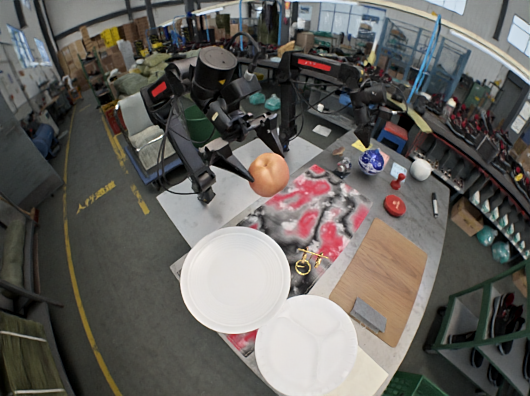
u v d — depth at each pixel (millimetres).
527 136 1581
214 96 270
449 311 714
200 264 427
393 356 287
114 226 1362
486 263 1032
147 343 856
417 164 604
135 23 7616
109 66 4405
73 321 846
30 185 1329
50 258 1119
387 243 463
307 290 400
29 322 523
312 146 895
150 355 814
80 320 863
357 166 669
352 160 691
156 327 923
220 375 782
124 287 1059
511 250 1045
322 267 433
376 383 256
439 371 627
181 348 862
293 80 547
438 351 600
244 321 347
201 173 580
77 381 589
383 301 368
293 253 458
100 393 589
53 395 324
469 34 614
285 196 572
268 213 533
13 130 877
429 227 493
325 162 678
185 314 988
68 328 804
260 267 428
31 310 790
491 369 356
